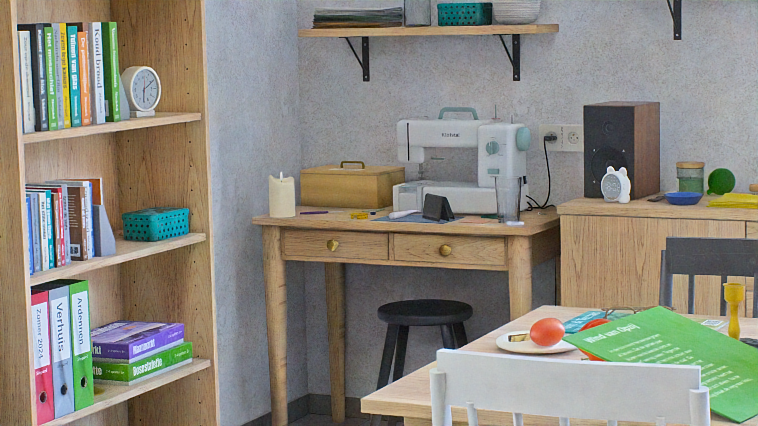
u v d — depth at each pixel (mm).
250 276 5152
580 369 2200
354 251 4846
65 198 3812
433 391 2303
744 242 3300
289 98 5347
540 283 5122
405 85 5238
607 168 4618
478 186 4866
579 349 2679
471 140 4839
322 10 5128
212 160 4921
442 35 5162
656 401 2174
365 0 5262
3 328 3648
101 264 3887
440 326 4885
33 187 3809
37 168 4093
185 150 4307
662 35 4859
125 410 4480
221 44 4948
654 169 4750
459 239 4696
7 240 3613
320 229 4900
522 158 4869
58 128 3769
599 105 4660
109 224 3960
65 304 3768
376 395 2588
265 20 5187
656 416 2177
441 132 4877
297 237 4924
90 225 3907
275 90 5260
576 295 4578
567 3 4973
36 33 3677
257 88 5155
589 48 4960
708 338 2672
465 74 5145
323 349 5486
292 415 5417
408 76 5230
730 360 2595
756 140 4777
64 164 4193
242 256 5102
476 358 2269
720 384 2485
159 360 4179
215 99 4926
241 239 5093
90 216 3918
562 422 2231
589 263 4550
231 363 5062
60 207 3791
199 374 4375
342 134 5357
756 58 4748
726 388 2474
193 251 4335
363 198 5084
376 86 5283
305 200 5186
